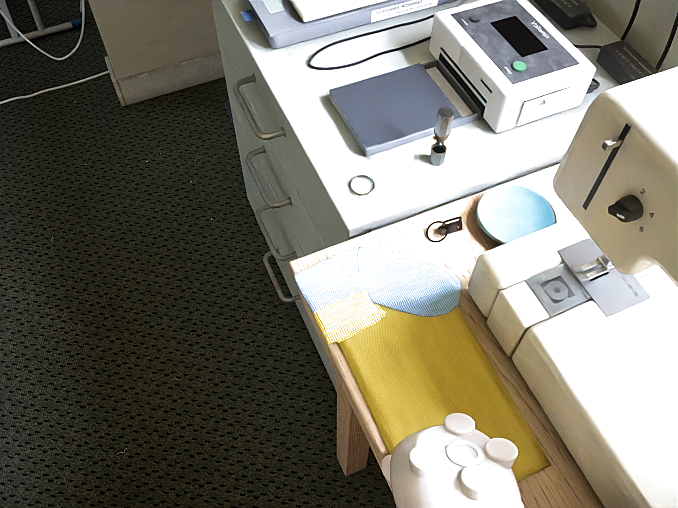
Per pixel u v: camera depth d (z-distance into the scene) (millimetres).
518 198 710
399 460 487
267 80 833
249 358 1404
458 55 789
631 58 823
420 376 596
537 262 582
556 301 569
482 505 445
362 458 1188
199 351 1413
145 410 1334
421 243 685
